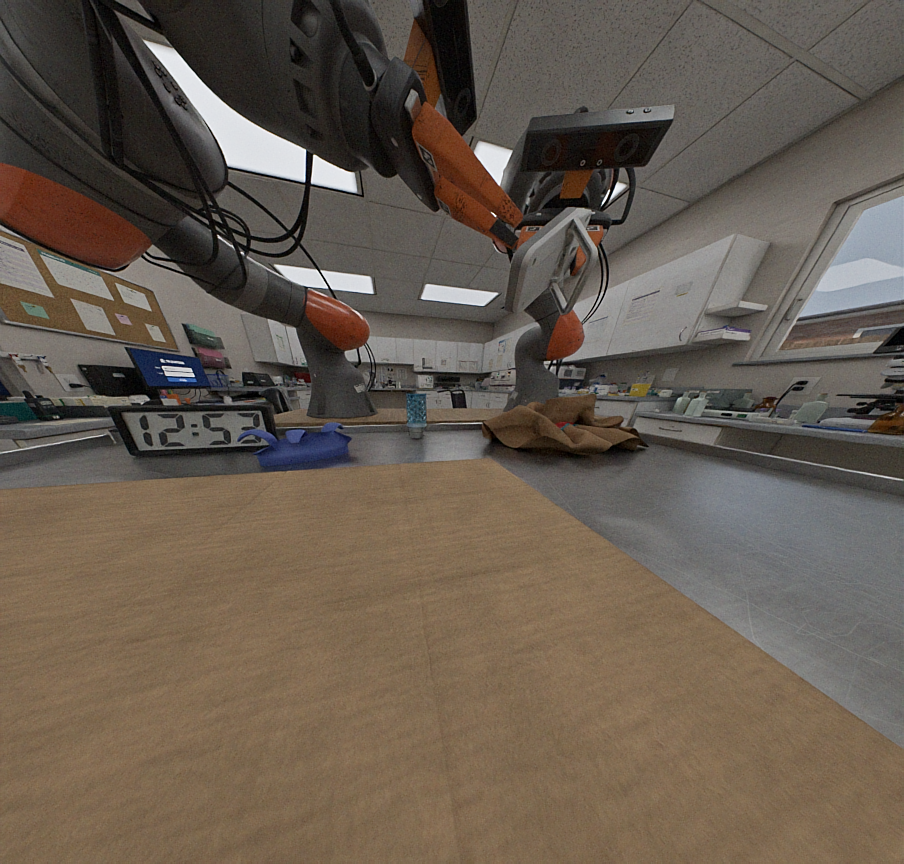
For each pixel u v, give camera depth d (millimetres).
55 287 1196
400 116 148
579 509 150
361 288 3064
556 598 83
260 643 67
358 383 713
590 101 1025
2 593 81
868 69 909
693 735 50
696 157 1262
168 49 894
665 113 184
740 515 146
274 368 3482
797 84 956
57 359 1193
